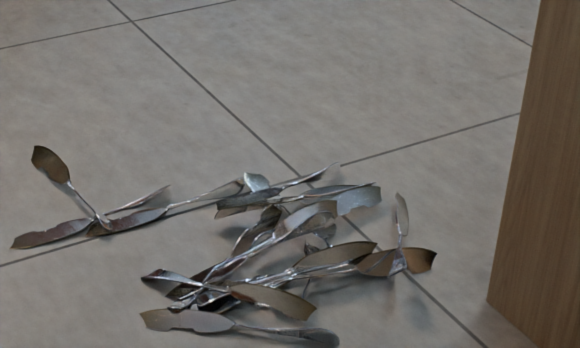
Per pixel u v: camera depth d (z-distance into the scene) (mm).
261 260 1059
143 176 1184
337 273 1014
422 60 1436
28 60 1418
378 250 1076
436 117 1306
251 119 1295
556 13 836
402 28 1520
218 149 1235
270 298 966
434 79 1390
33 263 1049
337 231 1102
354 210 1135
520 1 1607
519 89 1370
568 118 853
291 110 1315
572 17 822
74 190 1134
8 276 1032
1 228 1098
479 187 1176
